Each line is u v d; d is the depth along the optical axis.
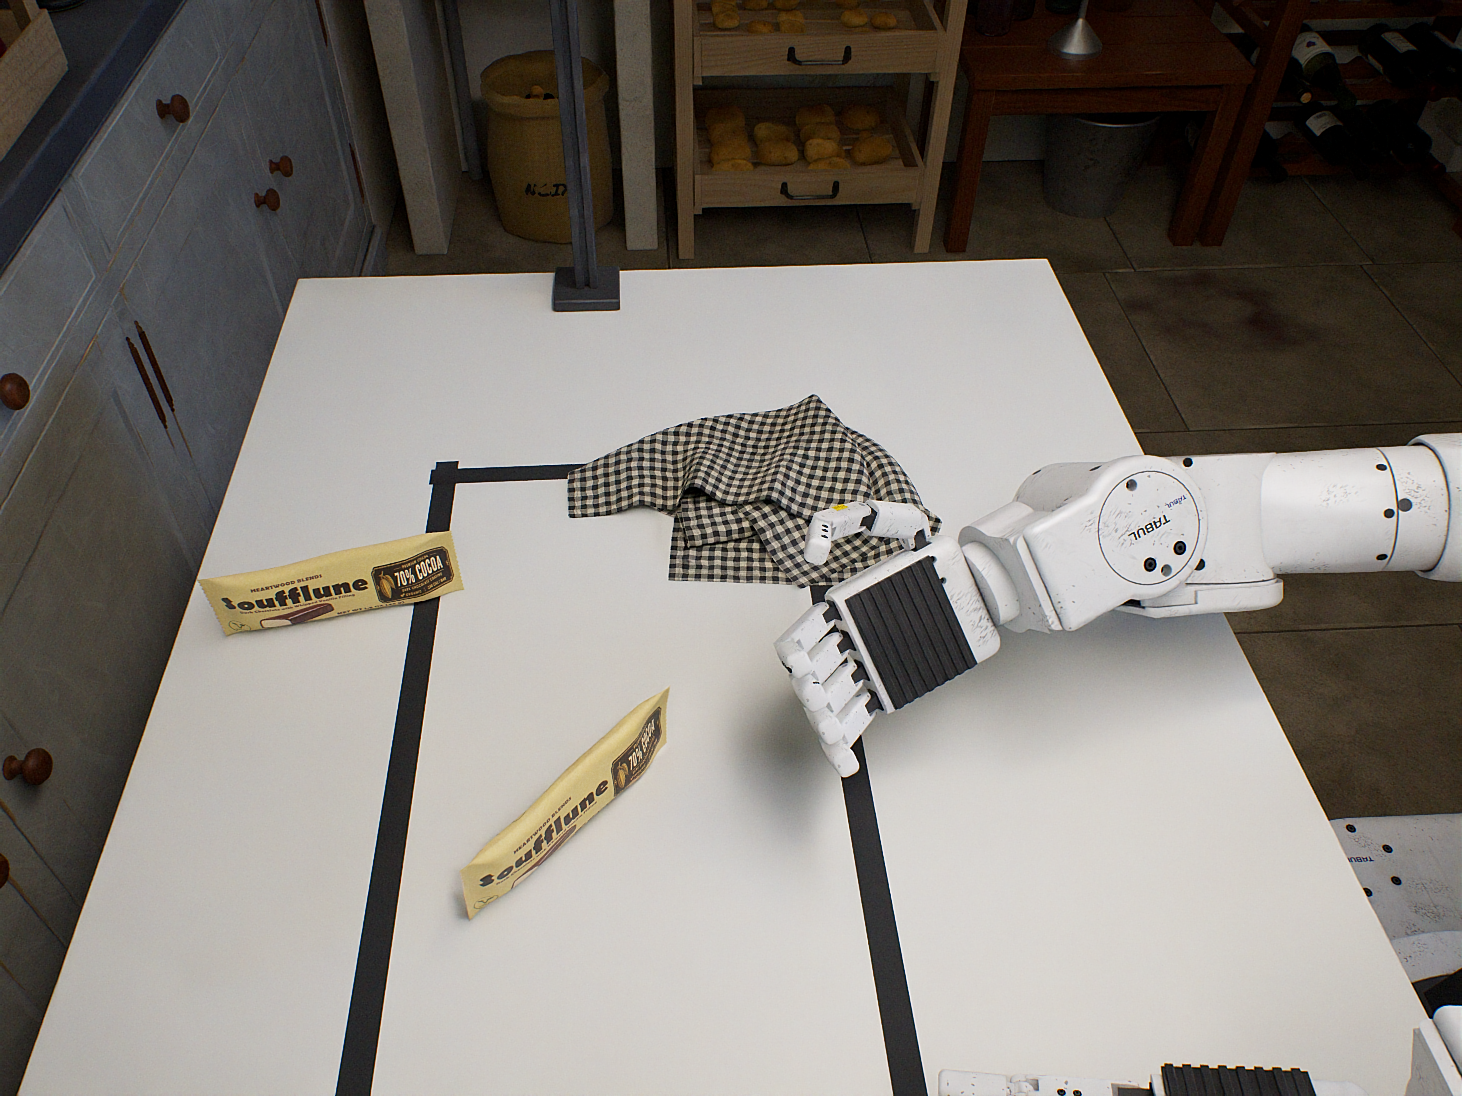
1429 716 1.716
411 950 0.633
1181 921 0.651
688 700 0.754
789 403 0.974
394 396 0.973
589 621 0.801
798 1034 0.604
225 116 1.634
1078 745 0.734
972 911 0.653
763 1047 0.599
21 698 1.072
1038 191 2.808
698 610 0.809
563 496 0.890
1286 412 2.218
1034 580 0.650
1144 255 2.608
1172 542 0.662
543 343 1.029
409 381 0.988
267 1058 0.592
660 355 1.019
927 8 2.335
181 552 1.436
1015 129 2.859
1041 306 1.082
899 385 0.994
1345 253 2.623
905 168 2.451
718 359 1.017
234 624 0.780
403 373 0.995
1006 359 1.023
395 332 1.037
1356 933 0.649
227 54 1.655
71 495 1.175
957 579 0.678
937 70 2.298
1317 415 2.212
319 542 0.851
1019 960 0.634
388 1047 0.596
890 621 0.666
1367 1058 0.601
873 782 0.712
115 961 0.627
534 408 0.965
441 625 0.796
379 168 2.563
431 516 0.872
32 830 1.071
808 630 0.647
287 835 0.681
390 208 2.655
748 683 0.765
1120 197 2.705
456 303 1.071
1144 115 2.674
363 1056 0.593
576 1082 0.585
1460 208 2.669
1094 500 0.649
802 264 2.563
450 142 2.671
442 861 0.670
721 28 2.400
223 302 1.611
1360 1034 0.609
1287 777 0.720
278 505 0.878
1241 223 2.711
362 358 1.009
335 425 0.945
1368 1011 0.618
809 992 0.619
